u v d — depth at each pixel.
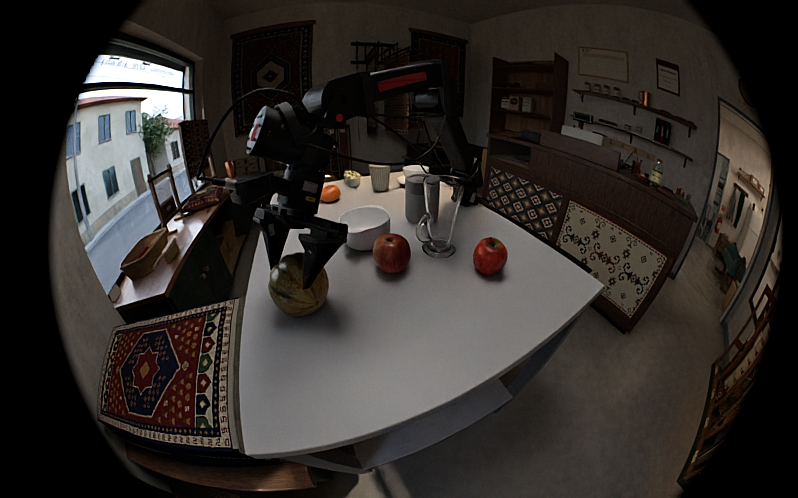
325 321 0.315
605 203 1.021
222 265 1.186
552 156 1.279
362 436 0.181
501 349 0.278
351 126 3.126
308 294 0.284
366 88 0.263
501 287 0.385
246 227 1.900
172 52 0.612
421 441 0.525
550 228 1.450
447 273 0.418
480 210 0.666
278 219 0.307
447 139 0.504
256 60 1.905
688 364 0.579
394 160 3.737
